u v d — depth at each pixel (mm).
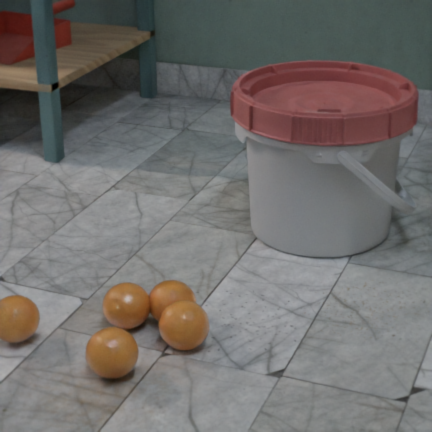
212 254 1619
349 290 1496
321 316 1426
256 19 2274
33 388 1266
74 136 2171
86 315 1441
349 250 1594
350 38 2200
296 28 2243
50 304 1472
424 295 1476
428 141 2104
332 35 2215
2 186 1909
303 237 1584
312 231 1574
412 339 1361
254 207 1648
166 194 1857
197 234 1691
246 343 1362
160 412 1214
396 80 1651
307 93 1663
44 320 1428
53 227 1728
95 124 2245
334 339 1366
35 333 1395
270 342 1363
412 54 2156
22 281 1543
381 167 1549
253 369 1301
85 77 2531
